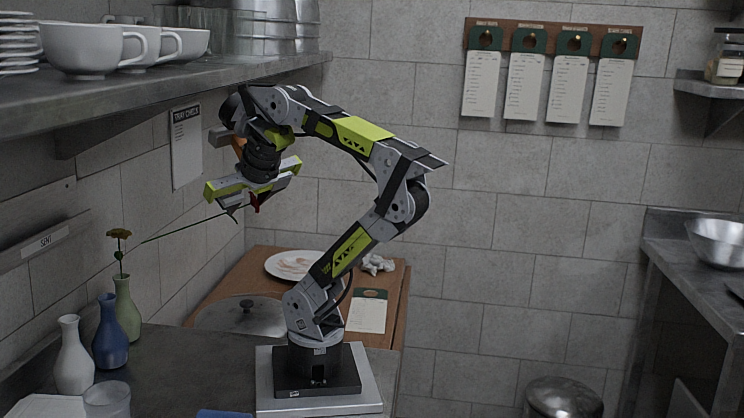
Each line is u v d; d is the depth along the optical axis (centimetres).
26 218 94.4
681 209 188.8
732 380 137.0
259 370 102.8
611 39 175.5
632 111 183.7
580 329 205.8
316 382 96.5
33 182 96.2
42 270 100.5
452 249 203.2
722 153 184.1
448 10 181.9
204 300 167.5
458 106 189.6
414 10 183.0
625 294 200.4
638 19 176.3
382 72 189.4
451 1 181.1
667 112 182.6
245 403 96.5
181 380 101.7
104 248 119.3
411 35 185.2
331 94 193.3
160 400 96.1
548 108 183.1
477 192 196.6
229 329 131.8
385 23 185.1
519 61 180.2
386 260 192.3
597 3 176.4
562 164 190.8
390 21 184.8
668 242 188.0
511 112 184.7
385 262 191.1
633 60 179.6
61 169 103.2
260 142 93.4
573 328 206.0
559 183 192.6
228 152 186.9
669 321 201.2
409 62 187.6
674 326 201.5
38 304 100.2
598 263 198.5
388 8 183.8
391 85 190.2
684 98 180.9
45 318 102.4
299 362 98.0
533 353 210.4
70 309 109.5
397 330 157.0
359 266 191.5
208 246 176.7
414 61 187.3
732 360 136.0
